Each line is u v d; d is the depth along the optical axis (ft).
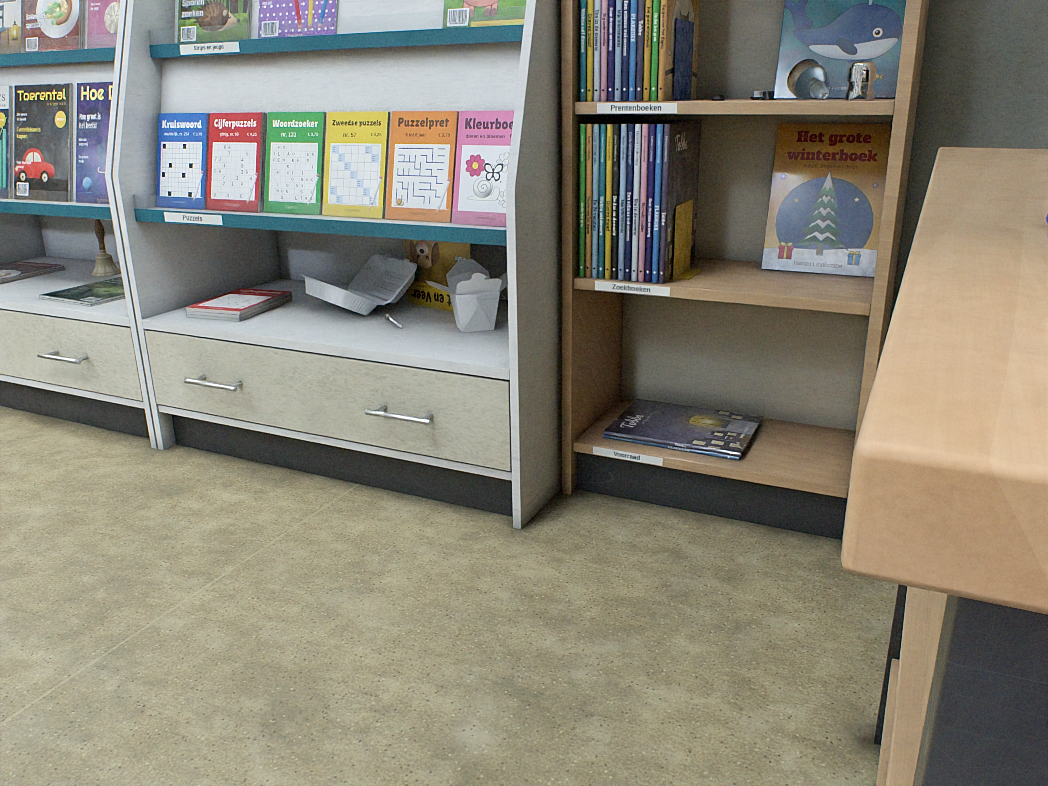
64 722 3.898
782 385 6.160
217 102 6.183
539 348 5.456
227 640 4.480
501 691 4.073
